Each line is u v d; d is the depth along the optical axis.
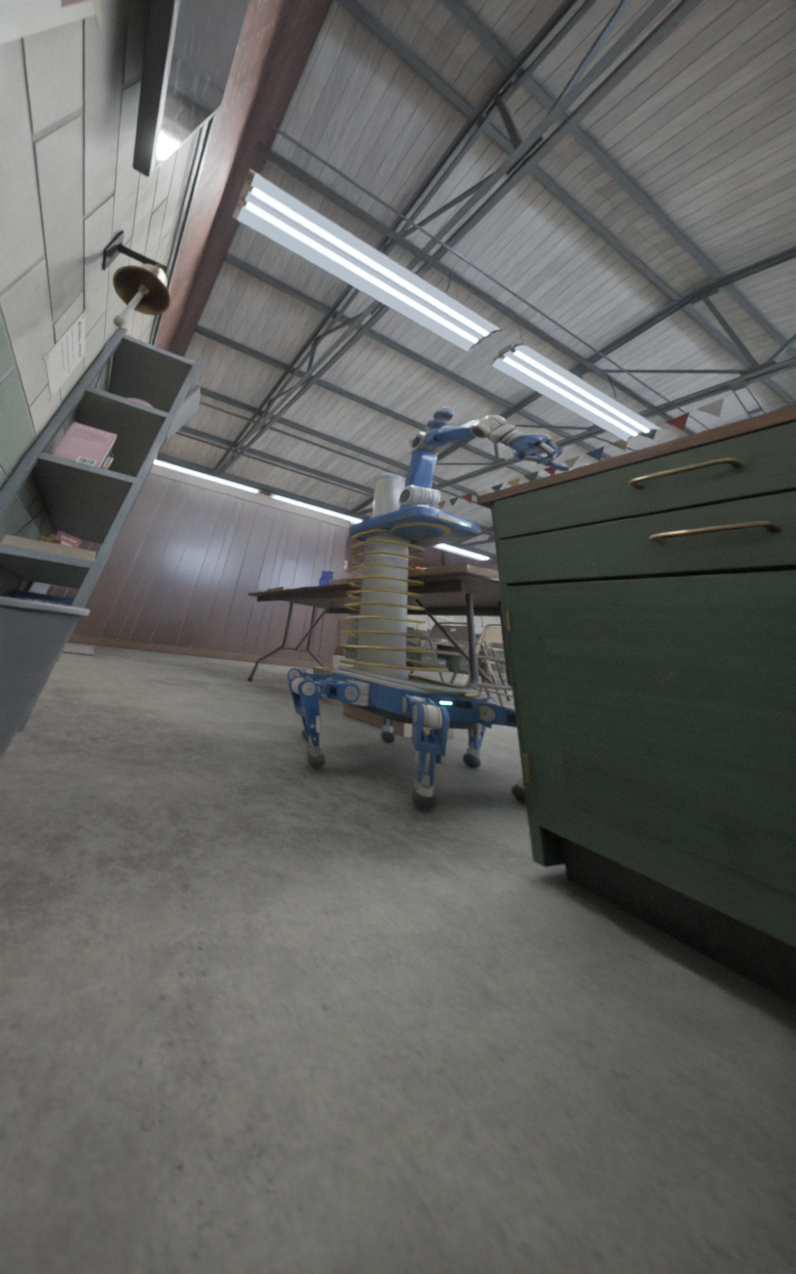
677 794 0.452
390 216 4.605
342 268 2.805
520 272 5.108
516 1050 0.293
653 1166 0.233
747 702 0.436
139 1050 0.257
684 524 0.553
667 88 3.409
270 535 4.506
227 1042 0.270
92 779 0.661
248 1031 0.279
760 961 0.399
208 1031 0.275
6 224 0.565
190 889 0.420
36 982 0.294
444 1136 0.234
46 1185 0.192
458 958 0.375
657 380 6.558
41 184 0.601
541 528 0.740
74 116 0.606
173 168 1.210
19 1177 0.193
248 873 0.462
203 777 0.737
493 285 5.269
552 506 0.740
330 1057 0.269
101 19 0.554
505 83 3.480
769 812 0.394
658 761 0.476
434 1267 0.183
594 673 0.570
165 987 0.304
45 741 0.813
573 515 0.697
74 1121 0.217
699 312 5.495
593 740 0.539
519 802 0.842
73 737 0.863
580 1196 0.215
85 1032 0.264
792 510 0.469
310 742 0.901
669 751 0.472
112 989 0.296
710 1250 0.201
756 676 0.438
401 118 3.864
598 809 0.505
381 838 0.594
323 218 2.461
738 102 3.399
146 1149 0.210
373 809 0.698
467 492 9.602
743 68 3.200
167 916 0.377
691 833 0.431
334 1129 0.230
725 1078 0.293
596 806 0.508
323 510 7.922
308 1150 0.219
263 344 6.220
